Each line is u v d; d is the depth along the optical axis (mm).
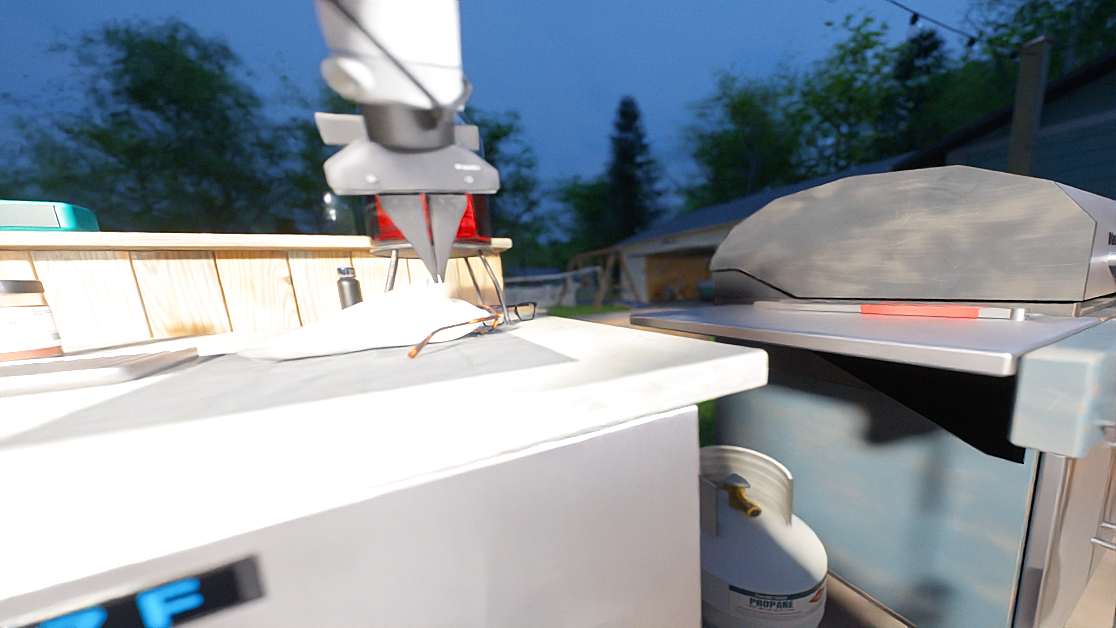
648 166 17239
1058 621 559
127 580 132
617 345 314
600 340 345
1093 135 2598
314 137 11123
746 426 871
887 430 609
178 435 150
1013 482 486
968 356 287
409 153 241
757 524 671
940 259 510
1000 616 516
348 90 187
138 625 134
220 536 144
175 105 8895
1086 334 319
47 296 515
